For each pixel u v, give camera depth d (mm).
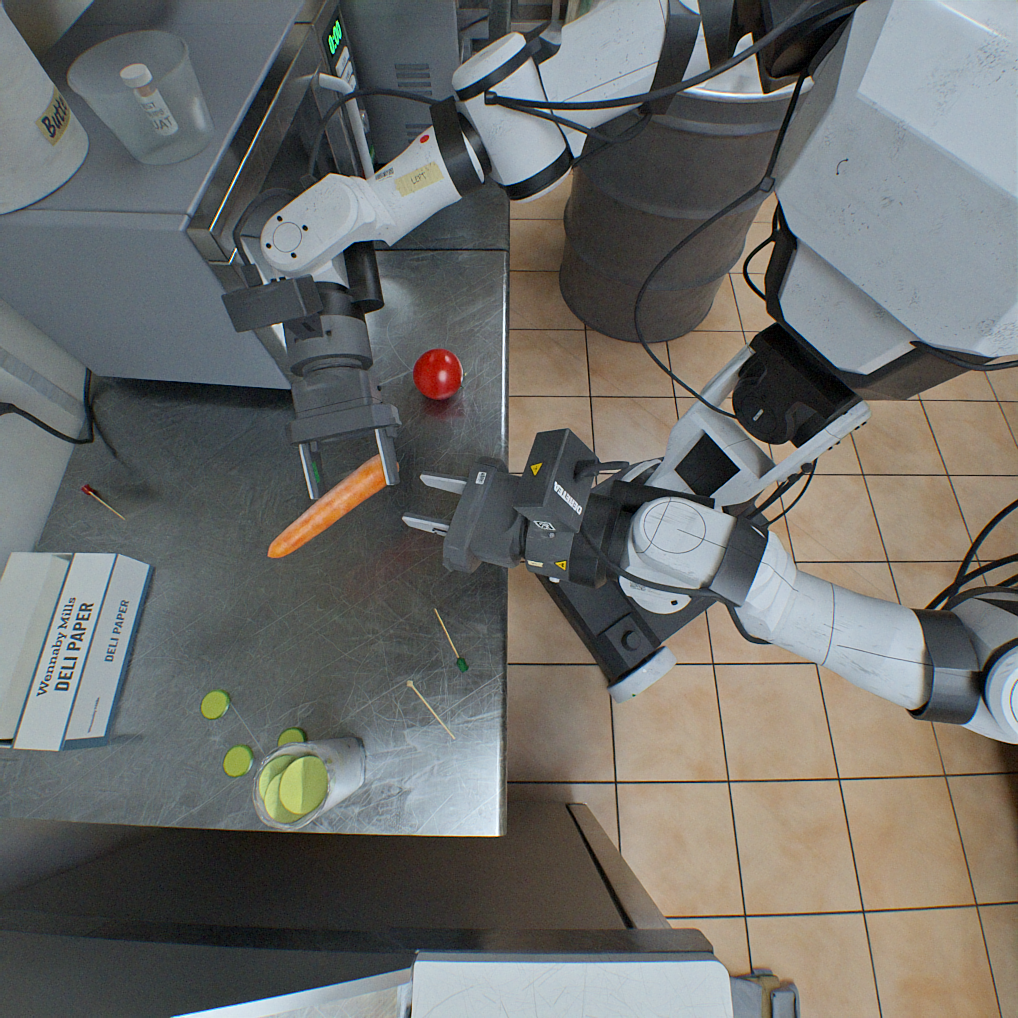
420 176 501
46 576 548
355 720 578
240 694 589
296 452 717
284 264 488
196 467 708
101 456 716
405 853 783
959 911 1180
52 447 708
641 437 1714
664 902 1201
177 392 758
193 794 547
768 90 468
